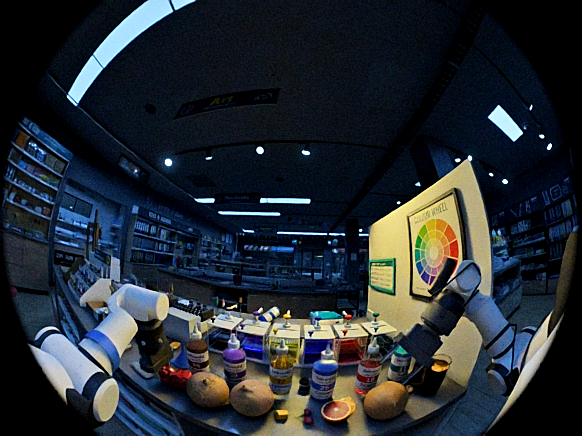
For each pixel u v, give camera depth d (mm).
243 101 1059
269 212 5641
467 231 301
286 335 519
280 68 1109
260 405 204
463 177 310
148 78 878
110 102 887
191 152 2370
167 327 503
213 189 3892
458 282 189
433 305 224
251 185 3654
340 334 517
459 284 185
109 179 2193
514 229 1309
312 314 940
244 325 539
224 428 134
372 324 573
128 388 174
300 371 433
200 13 425
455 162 1866
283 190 3859
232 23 604
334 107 1541
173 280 2342
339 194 3882
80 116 708
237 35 730
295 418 199
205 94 1329
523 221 1004
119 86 762
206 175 3183
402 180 2874
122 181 2614
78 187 2285
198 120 1704
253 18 587
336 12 505
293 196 4184
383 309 793
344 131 1899
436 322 191
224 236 9002
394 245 784
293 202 4573
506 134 690
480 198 247
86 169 1478
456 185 347
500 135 799
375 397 191
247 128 1941
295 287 2624
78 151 1150
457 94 787
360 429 130
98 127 1142
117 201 2519
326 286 2790
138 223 3075
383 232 931
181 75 1007
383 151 2152
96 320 282
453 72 550
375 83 1120
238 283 2351
